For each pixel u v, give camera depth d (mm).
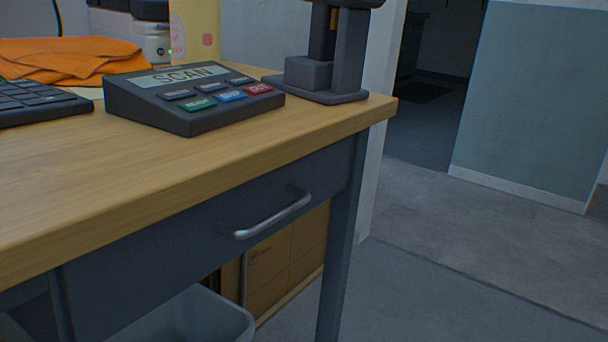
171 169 334
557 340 1467
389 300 1583
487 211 2332
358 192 694
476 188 2609
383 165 2826
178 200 322
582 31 2169
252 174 390
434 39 5887
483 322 1517
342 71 549
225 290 1207
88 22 844
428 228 2104
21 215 255
